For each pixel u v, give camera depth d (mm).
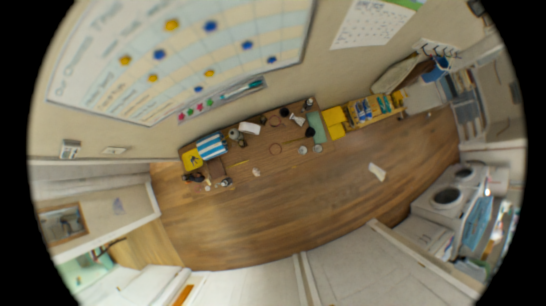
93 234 483
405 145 1629
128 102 255
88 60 79
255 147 838
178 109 431
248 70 397
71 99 90
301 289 970
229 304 926
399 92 1192
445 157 1627
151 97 299
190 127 649
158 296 909
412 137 1635
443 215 931
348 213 1593
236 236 1577
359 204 1598
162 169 1602
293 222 1588
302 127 844
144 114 345
